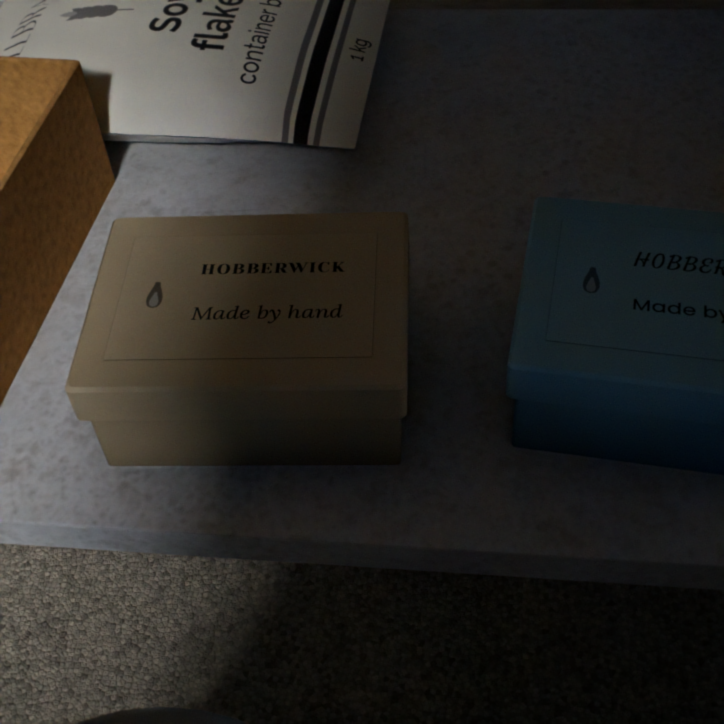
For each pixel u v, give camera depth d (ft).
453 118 1.931
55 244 1.666
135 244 1.485
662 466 1.395
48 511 1.415
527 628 1.907
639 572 1.328
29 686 1.894
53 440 1.495
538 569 1.349
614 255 1.409
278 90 1.818
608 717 1.790
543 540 1.337
